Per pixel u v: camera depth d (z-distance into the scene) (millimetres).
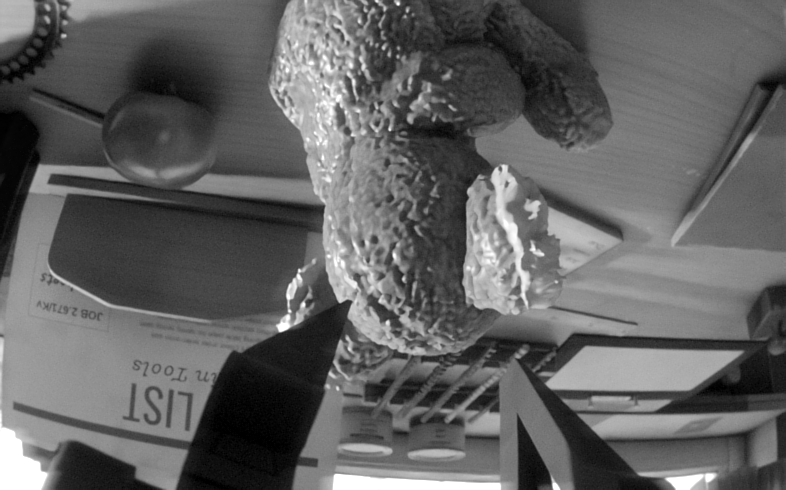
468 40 322
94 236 480
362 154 289
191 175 392
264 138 453
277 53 328
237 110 428
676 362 803
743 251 561
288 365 135
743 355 793
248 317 480
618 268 595
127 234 488
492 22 333
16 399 454
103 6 343
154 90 410
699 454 1198
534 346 748
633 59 372
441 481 1103
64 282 459
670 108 406
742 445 1228
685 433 1170
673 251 565
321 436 501
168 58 385
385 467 1075
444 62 293
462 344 283
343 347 301
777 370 1208
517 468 168
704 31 343
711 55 359
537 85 345
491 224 244
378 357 303
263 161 475
